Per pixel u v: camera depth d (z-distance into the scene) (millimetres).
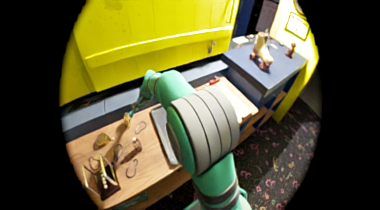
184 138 140
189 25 786
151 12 618
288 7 1328
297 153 1593
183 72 1004
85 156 583
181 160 156
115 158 605
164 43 754
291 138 1767
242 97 992
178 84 236
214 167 158
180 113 149
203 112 153
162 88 250
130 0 531
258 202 1202
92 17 474
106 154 612
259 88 896
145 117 796
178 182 1062
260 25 2896
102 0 461
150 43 704
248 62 1058
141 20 613
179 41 804
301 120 2025
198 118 149
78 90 626
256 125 1679
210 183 162
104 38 557
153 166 603
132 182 542
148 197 958
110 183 508
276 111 1938
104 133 661
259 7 2760
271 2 2461
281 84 1003
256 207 1169
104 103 727
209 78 1056
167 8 651
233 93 1016
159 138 707
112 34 570
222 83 1071
